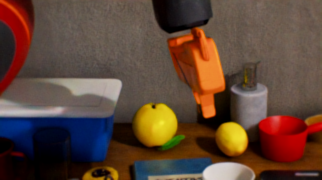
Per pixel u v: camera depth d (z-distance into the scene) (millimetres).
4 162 1344
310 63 1590
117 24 1569
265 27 1564
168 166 1431
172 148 1527
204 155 1496
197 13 1124
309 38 1571
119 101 1630
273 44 1577
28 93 1497
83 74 1610
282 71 1598
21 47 1103
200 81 1075
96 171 1400
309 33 1567
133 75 1608
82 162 1475
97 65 1602
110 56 1594
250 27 1565
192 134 1586
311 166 1448
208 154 1500
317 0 1541
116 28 1572
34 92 1501
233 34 1571
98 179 1377
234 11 1553
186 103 1628
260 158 1482
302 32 1566
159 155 1499
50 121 1435
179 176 1394
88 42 1584
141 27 1570
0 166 1339
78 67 1604
